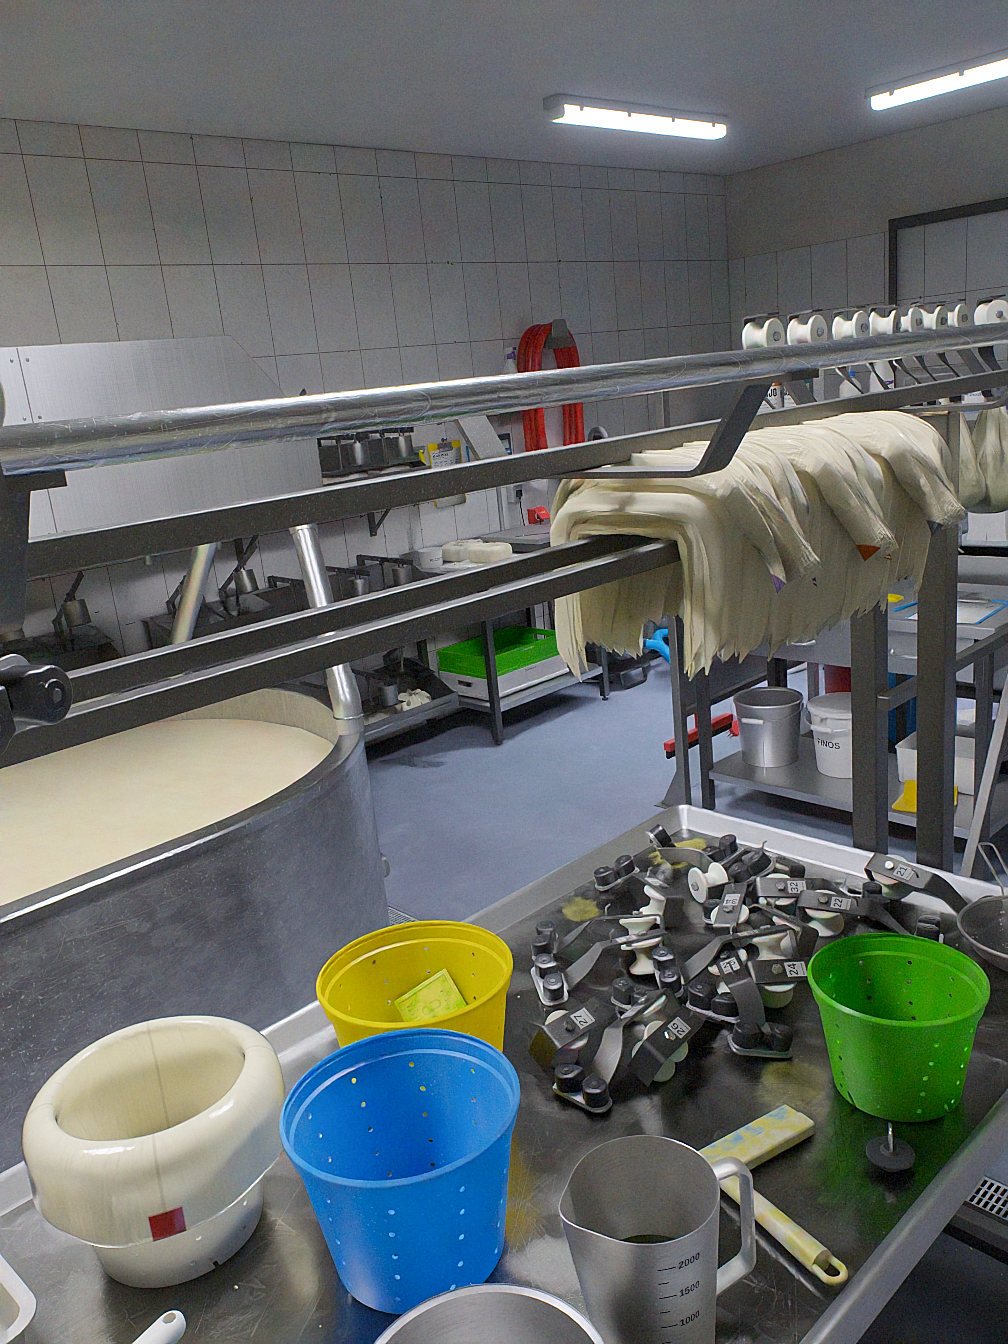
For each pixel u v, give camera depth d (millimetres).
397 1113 1333
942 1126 1360
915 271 6368
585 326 6365
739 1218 1247
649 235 6651
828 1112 1404
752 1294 1146
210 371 2816
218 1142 1175
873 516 1393
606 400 6577
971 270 6145
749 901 1963
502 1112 1256
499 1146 1139
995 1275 2129
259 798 2902
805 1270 1169
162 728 3637
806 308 6914
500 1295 1061
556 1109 1461
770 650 1417
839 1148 1340
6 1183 1392
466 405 759
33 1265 1286
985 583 3983
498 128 5052
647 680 6309
